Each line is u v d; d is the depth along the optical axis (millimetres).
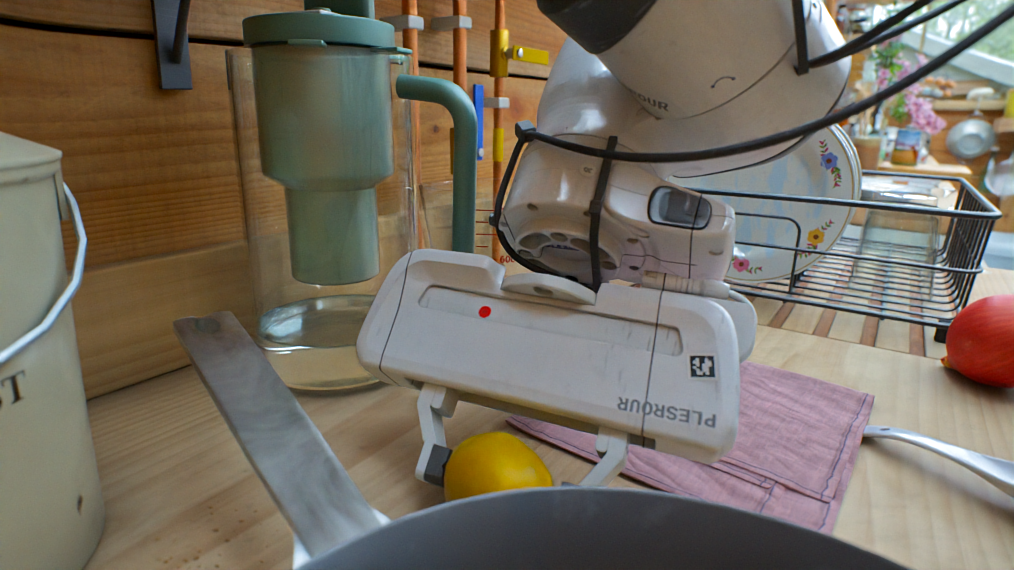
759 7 250
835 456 346
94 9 385
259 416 257
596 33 263
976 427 385
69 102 383
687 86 275
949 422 391
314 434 248
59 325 238
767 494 312
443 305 327
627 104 332
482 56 741
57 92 376
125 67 408
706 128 297
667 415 268
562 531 218
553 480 325
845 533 285
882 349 517
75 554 248
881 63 2143
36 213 221
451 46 689
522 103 834
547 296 309
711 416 263
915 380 455
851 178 570
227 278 478
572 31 272
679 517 215
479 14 722
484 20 732
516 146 345
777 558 202
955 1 276
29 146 225
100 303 401
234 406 260
